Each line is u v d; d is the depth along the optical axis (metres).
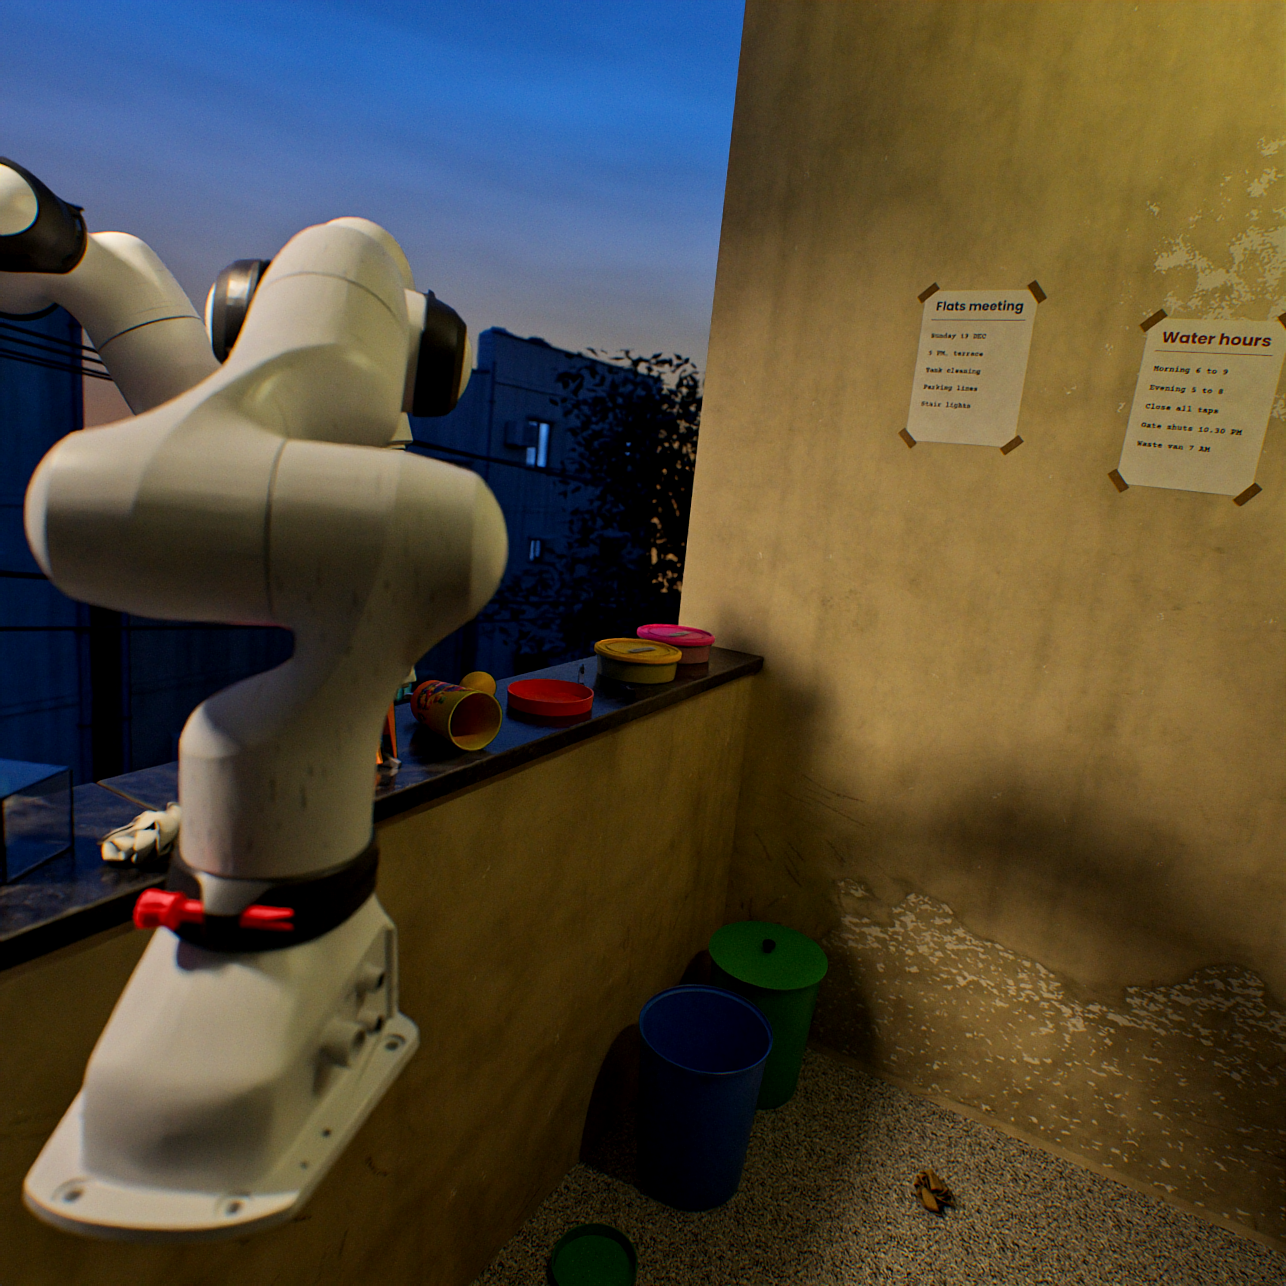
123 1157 0.428
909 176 1.670
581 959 1.469
